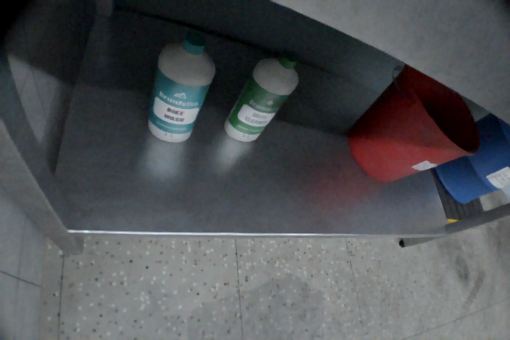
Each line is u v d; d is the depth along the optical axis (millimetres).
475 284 1199
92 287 551
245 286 707
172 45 379
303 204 636
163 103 442
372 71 938
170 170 518
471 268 1230
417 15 118
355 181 750
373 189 773
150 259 627
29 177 232
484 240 1391
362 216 711
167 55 373
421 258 1074
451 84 166
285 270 777
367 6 113
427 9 115
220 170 568
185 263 660
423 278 1037
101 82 516
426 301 999
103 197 445
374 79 977
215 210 530
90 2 591
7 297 337
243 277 713
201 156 560
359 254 927
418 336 917
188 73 385
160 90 422
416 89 761
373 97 968
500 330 1183
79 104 480
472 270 1229
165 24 650
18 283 384
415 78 729
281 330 706
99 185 449
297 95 773
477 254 1302
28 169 222
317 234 622
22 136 200
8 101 164
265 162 630
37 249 483
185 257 665
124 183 470
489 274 1297
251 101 509
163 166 514
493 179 1009
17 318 371
